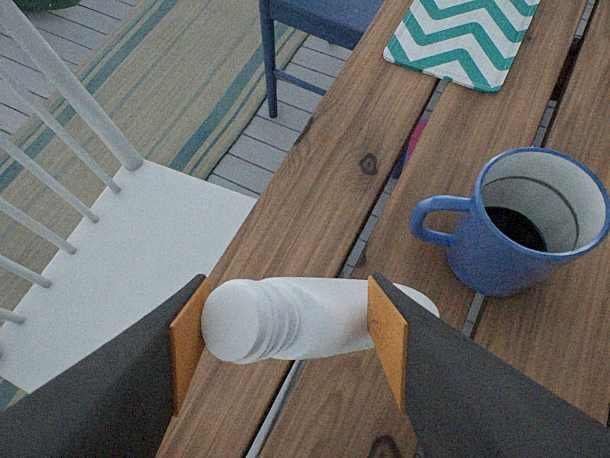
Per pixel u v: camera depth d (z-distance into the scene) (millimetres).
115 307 666
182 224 721
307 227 384
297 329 134
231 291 123
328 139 424
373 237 376
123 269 692
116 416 69
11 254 1219
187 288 127
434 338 89
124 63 1517
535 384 70
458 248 327
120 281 684
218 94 1431
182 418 322
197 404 326
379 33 482
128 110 1423
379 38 479
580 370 321
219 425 319
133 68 1504
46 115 603
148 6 1638
